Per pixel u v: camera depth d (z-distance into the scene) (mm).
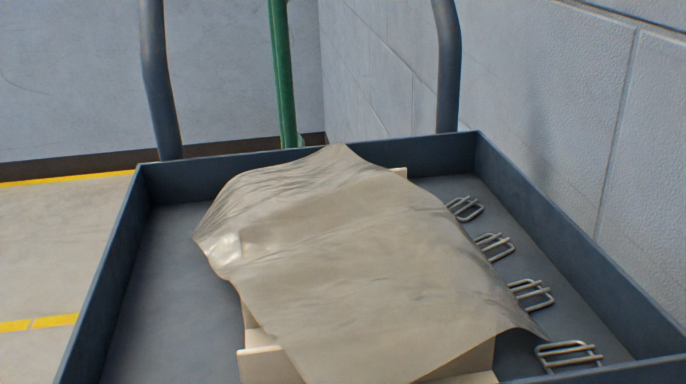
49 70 2385
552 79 548
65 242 2097
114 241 417
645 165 426
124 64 2423
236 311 408
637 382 293
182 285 438
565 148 538
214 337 384
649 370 290
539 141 588
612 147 465
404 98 1129
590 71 484
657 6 395
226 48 2462
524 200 482
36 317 1720
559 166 553
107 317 382
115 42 2377
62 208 2334
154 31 506
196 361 365
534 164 605
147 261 469
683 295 401
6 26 2281
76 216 2269
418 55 997
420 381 338
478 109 746
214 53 2464
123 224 447
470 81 763
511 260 451
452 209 516
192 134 2616
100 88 2453
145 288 436
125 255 443
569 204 542
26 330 1669
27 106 2438
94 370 345
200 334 388
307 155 555
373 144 561
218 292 428
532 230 473
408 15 1033
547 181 581
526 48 594
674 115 390
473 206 529
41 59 2360
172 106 525
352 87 1760
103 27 2342
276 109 2626
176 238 499
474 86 751
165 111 520
